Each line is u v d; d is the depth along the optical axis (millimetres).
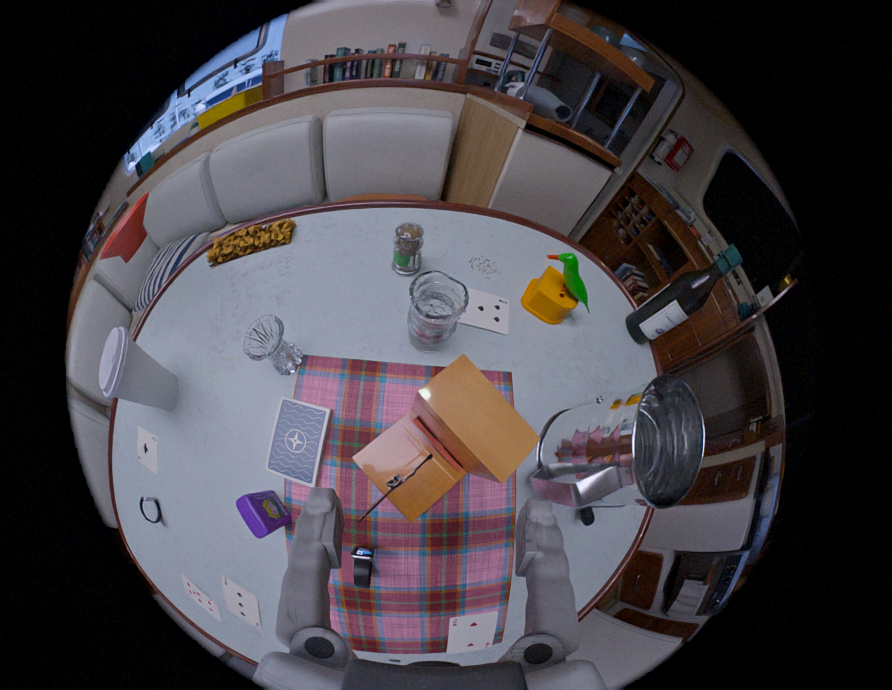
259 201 588
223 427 197
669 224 762
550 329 341
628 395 168
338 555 76
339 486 209
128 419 123
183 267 249
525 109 265
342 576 165
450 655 125
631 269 1170
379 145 557
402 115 483
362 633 128
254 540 155
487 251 381
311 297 286
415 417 224
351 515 199
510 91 304
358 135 504
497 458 147
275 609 112
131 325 362
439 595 174
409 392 264
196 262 266
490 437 152
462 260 360
